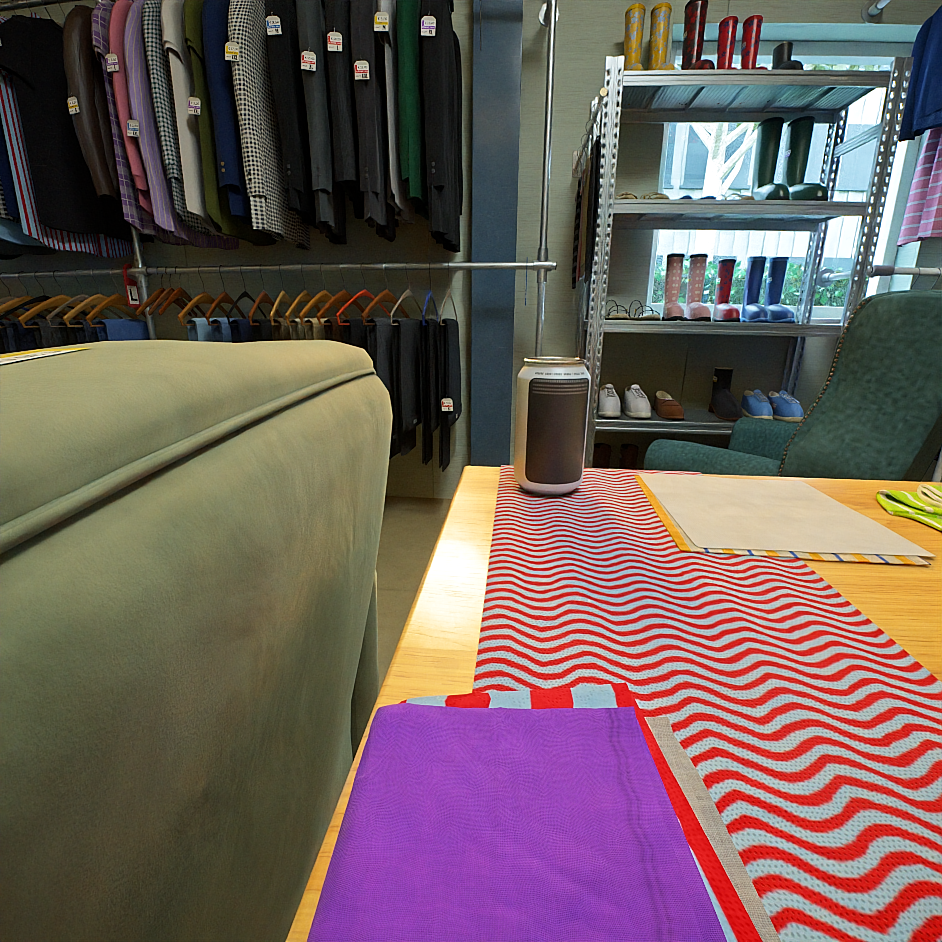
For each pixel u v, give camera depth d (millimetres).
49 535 100
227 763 161
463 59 1907
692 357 2178
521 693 183
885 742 176
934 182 1625
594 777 146
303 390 244
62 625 92
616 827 131
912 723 184
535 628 247
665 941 105
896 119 1529
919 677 209
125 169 1620
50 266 2336
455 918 110
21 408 105
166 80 1548
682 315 1867
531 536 354
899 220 2032
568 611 262
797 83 1534
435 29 1374
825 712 191
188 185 1598
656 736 172
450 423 1858
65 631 92
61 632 92
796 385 2114
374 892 115
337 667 316
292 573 199
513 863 122
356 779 147
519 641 237
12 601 87
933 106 1531
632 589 284
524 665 220
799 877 132
